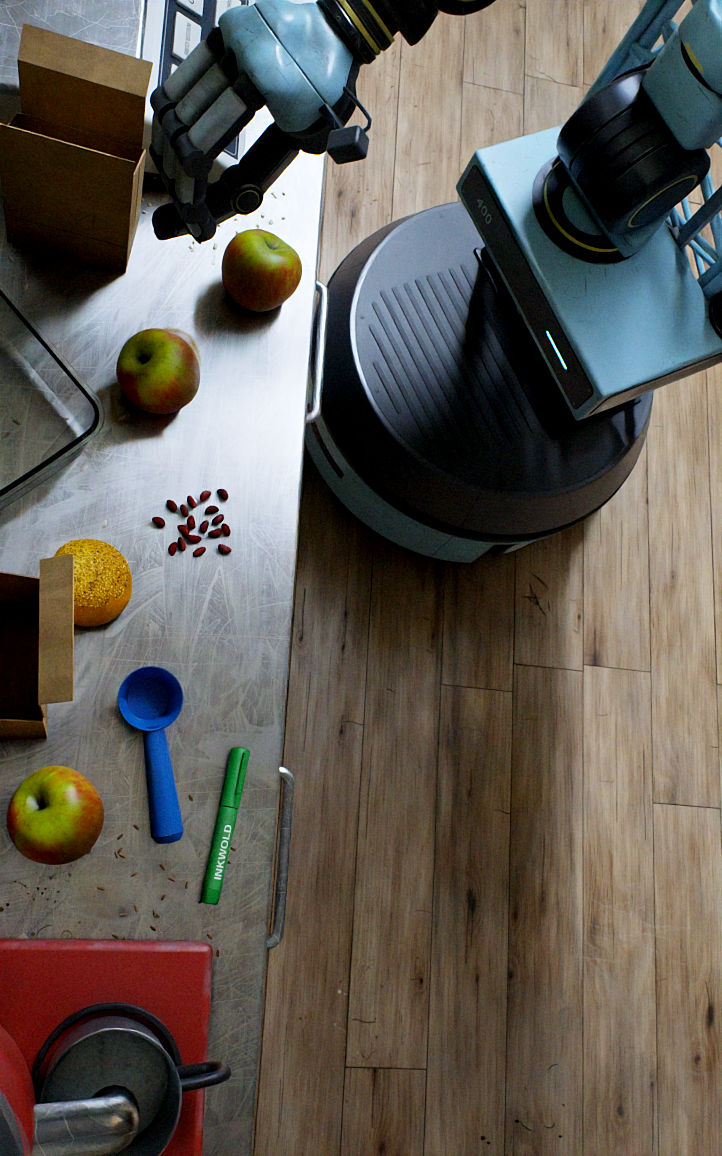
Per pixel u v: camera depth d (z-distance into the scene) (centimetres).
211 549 97.2
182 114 78.8
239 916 89.9
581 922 187.4
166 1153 81.2
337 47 76.6
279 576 98.0
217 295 103.6
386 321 173.2
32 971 82.2
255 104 76.2
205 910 89.4
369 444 172.2
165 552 96.1
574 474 174.2
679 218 138.4
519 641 197.8
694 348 134.6
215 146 77.5
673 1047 185.7
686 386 220.4
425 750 188.7
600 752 196.1
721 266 134.3
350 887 179.9
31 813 82.7
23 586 83.9
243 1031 87.8
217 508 97.6
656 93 118.7
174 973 84.5
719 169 236.5
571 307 131.9
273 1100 169.0
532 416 175.2
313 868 179.2
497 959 182.5
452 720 191.2
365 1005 175.7
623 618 203.9
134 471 97.3
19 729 82.9
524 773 191.8
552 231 133.8
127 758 91.0
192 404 100.2
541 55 233.0
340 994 175.2
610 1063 182.5
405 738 188.4
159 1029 82.7
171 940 88.2
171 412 99.5
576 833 191.2
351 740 186.1
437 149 220.7
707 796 198.8
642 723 199.4
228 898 90.1
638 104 120.2
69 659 73.4
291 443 101.5
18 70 86.5
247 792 92.6
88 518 95.3
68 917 86.9
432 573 197.3
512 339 177.9
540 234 133.5
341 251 209.6
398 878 182.0
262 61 74.5
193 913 89.1
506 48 231.3
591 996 184.6
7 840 87.2
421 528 179.9
